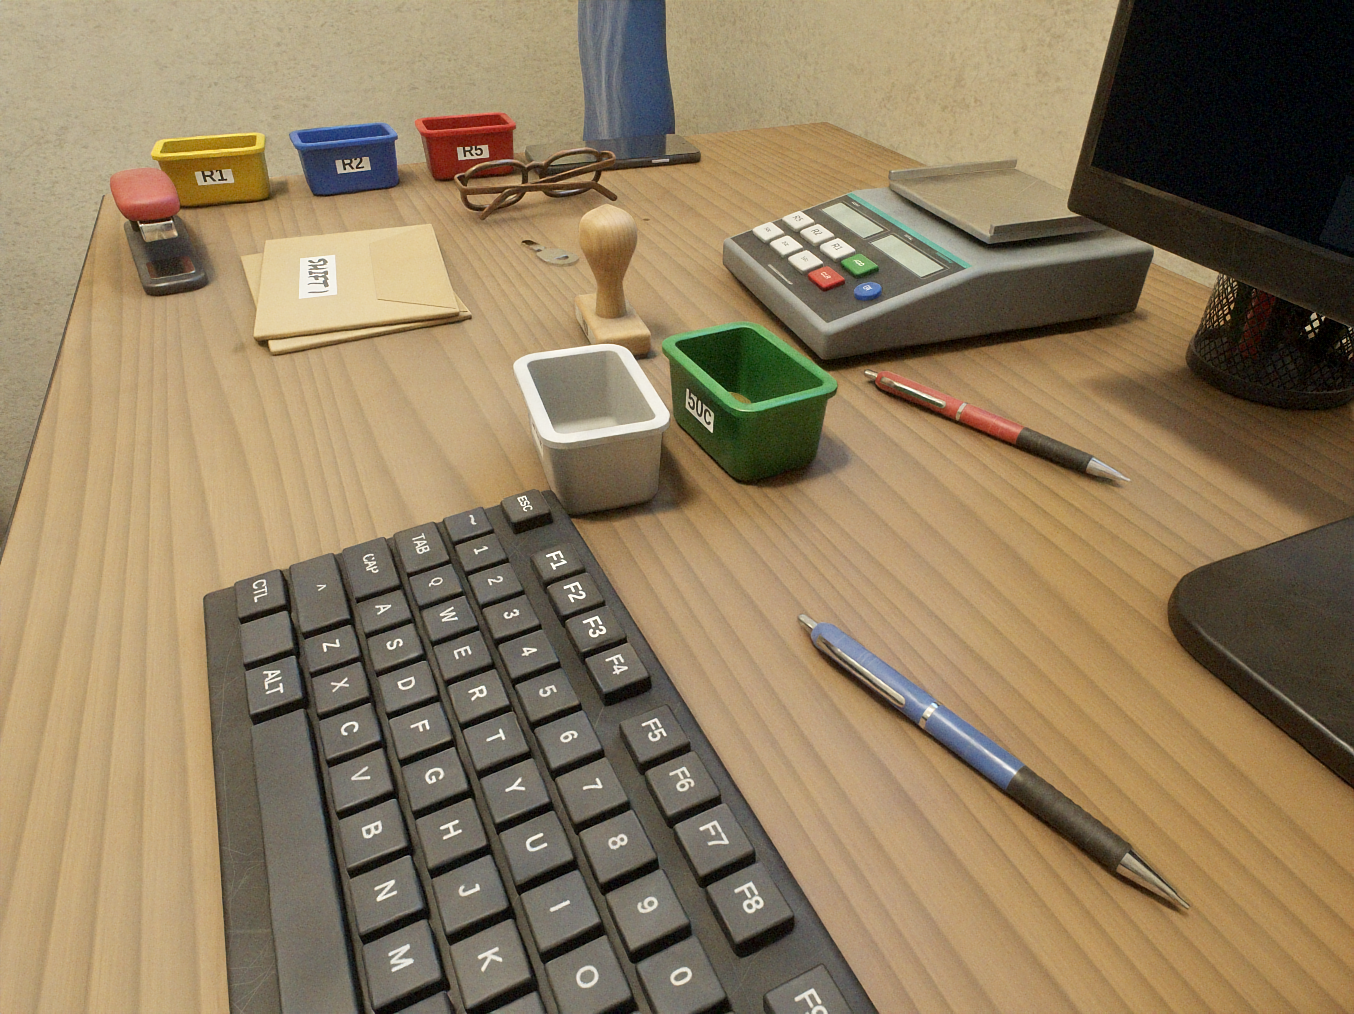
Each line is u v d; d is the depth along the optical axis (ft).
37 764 0.905
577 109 4.469
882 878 0.809
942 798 0.878
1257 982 0.736
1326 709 0.924
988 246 1.681
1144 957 0.752
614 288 1.626
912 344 1.635
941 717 0.922
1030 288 1.651
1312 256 1.042
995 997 0.725
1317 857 0.829
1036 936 0.766
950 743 0.912
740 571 1.155
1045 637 1.061
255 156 2.298
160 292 1.852
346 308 1.750
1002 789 0.887
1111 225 1.291
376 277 1.875
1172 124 1.163
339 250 2.005
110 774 0.896
